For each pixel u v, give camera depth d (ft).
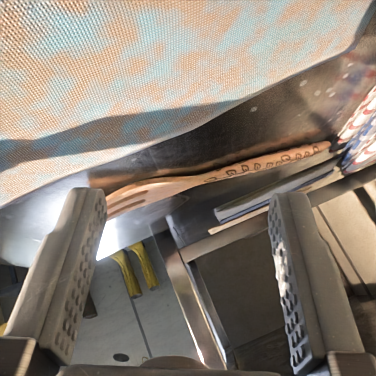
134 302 8.009
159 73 0.585
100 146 0.715
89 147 0.703
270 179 1.555
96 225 0.349
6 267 8.650
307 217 0.322
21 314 0.256
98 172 0.826
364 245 3.018
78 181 0.827
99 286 8.226
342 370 0.224
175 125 0.758
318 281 0.273
